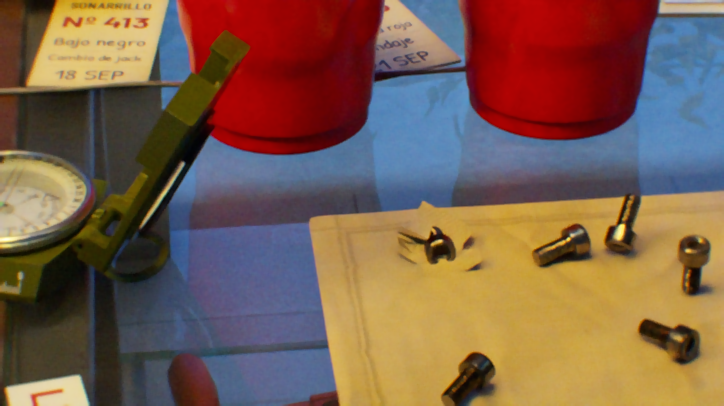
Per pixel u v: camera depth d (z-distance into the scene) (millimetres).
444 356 627
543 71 724
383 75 781
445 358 627
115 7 833
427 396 610
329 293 657
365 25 715
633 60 734
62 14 827
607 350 630
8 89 771
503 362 625
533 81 727
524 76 728
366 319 644
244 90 716
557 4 706
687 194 710
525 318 645
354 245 681
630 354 629
